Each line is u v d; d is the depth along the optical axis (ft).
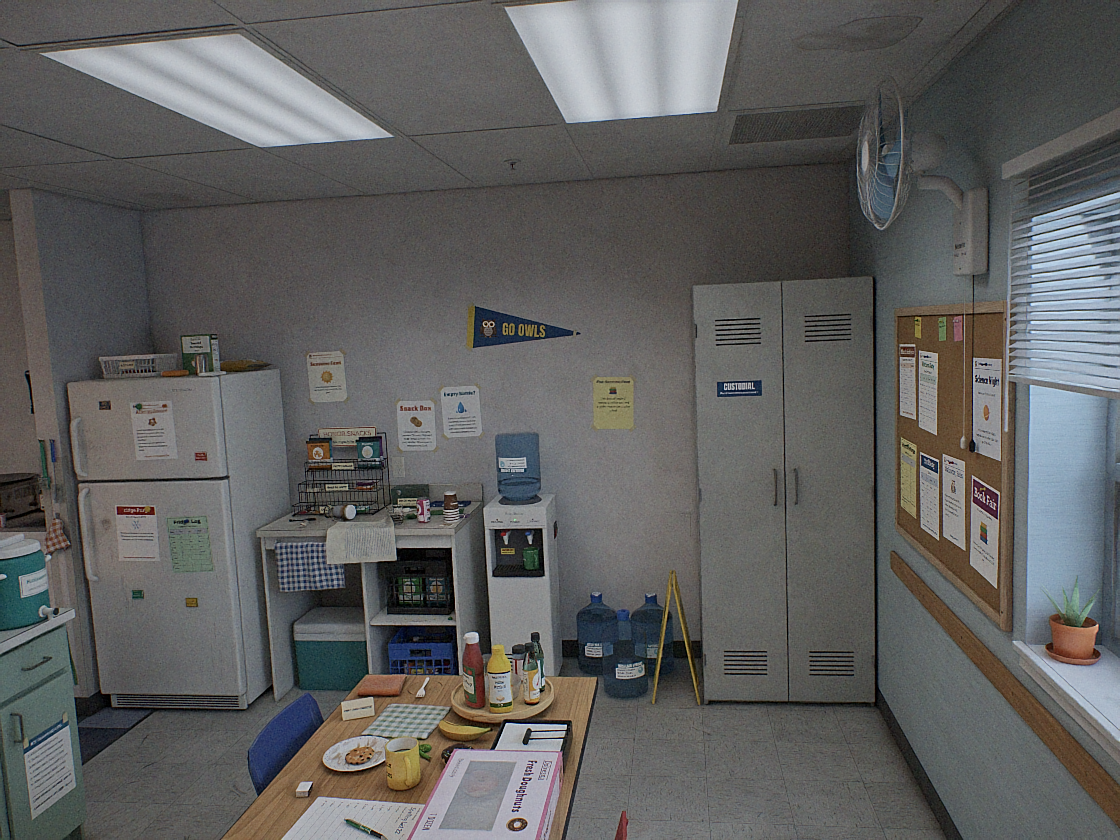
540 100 9.193
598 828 10.004
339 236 14.937
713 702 13.182
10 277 15.860
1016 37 6.971
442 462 15.163
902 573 10.919
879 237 11.802
